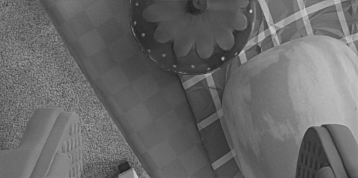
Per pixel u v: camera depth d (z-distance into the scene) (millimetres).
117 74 288
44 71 1144
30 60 1141
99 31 288
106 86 289
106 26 289
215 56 232
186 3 228
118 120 291
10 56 1137
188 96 290
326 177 106
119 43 289
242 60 295
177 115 291
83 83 1152
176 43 227
